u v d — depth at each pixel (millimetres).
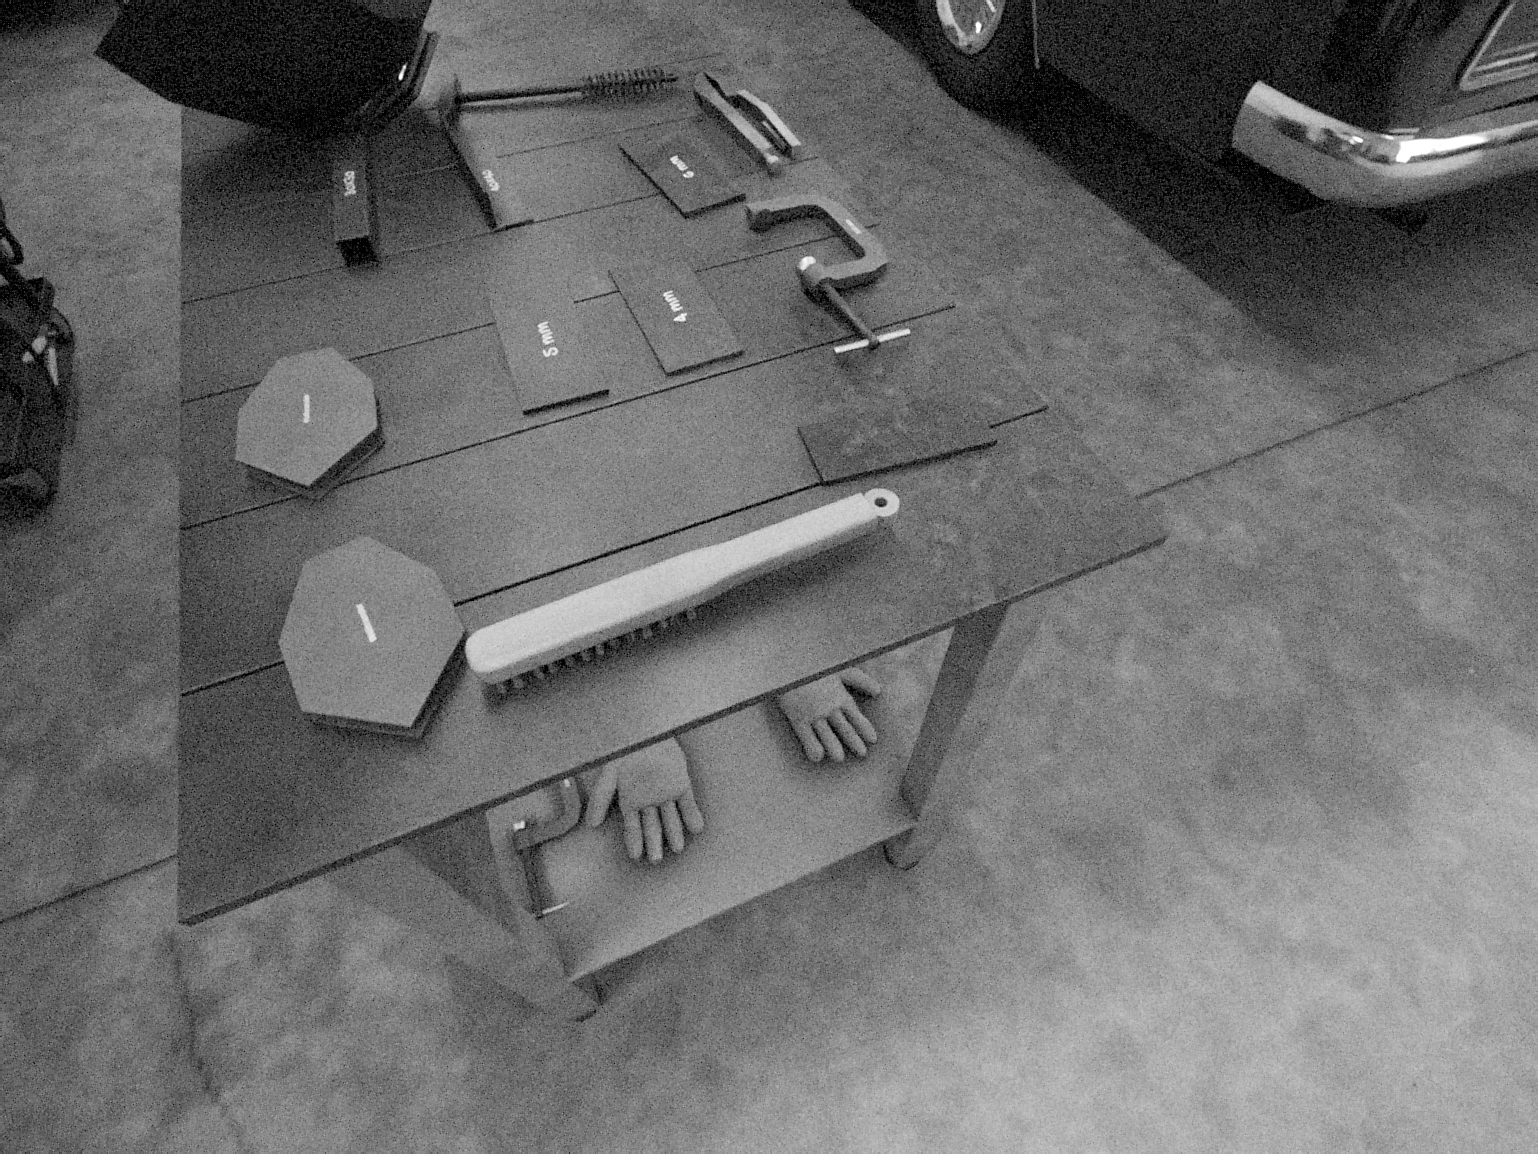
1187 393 1870
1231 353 1952
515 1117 1060
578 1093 1075
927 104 2721
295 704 487
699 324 693
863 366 665
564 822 1043
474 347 683
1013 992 1142
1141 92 1952
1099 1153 1032
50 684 1444
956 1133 1046
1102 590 1546
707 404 640
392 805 450
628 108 935
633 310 705
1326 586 1548
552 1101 1070
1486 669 1439
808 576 540
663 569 500
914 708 1403
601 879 1013
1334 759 1342
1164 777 1326
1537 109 1569
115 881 1241
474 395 648
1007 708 1402
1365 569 1571
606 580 539
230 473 600
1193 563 1582
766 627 517
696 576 497
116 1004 1141
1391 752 1349
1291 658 1456
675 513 573
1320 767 1334
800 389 649
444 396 648
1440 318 2025
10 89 2839
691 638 512
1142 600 1532
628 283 728
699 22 3135
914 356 672
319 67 786
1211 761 1342
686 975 1158
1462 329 1999
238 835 441
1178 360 1939
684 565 502
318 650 490
